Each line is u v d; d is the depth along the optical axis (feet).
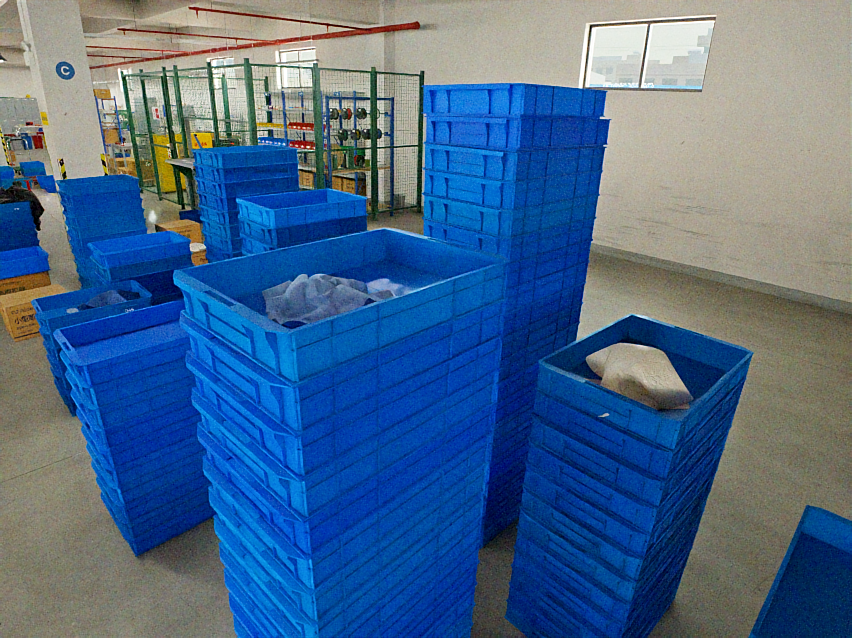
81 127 18.889
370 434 3.247
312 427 2.824
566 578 5.437
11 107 70.566
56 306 10.464
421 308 3.248
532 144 5.392
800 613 4.107
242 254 11.500
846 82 14.985
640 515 4.560
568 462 4.974
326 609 3.432
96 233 14.803
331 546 3.280
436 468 3.911
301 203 10.013
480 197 5.764
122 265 11.294
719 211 18.512
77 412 7.087
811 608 4.148
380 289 3.993
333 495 3.156
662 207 19.934
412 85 27.492
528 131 5.300
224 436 3.524
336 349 2.825
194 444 7.232
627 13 18.931
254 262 3.776
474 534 4.758
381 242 4.637
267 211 8.341
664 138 19.207
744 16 16.377
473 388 3.982
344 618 3.620
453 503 4.287
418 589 4.285
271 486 3.230
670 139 19.064
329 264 4.285
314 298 3.308
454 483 4.203
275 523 3.352
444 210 6.225
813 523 4.855
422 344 3.355
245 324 2.708
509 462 7.239
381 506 3.528
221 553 4.231
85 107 18.785
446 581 4.622
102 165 19.759
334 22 30.576
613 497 4.730
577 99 5.855
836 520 4.701
